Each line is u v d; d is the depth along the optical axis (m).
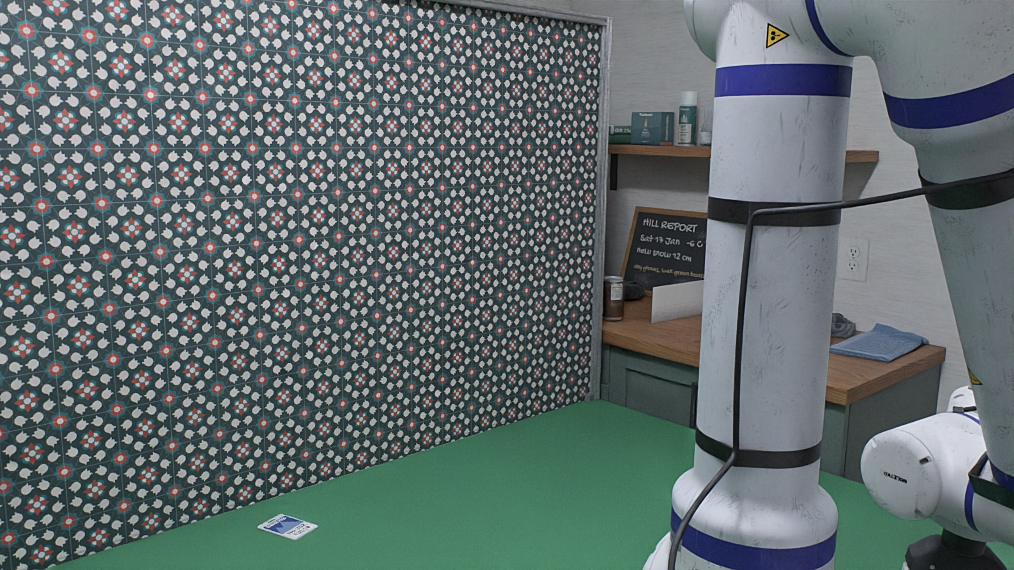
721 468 0.730
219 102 1.401
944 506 0.881
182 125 1.364
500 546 1.402
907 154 2.145
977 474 0.854
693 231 2.632
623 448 1.845
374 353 1.692
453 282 1.811
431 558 1.360
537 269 1.986
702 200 2.632
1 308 1.221
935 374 2.117
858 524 1.498
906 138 0.652
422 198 1.722
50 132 1.233
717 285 0.747
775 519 0.739
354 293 1.639
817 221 0.705
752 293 0.721
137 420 1.380
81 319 1.299
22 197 1.220
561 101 1.964
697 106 2.608
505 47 1.821
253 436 1.531
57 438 1.298
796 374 0.727
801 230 0.704
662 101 2.707
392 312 1.709
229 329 1.470
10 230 1.215
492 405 1.945
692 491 0.791
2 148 1.194
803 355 0.725
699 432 0.788
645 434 1.933
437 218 1.756
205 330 1.440
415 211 1.714
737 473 0.751
